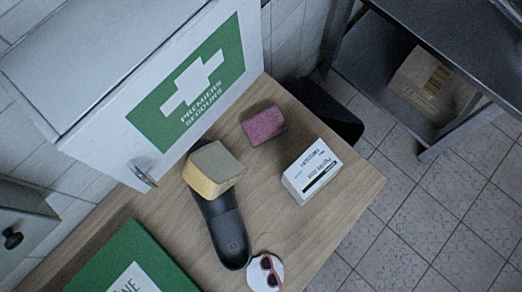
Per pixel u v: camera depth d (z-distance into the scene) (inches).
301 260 43.67
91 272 41.53
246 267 43.44
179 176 46.74
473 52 51.32
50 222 31.76
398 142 82.58
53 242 43.15
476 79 50.07
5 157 28.70
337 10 63.17
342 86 86.76
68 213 41.60
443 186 79.57
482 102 85.54
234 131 48.57
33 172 32.42
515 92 49.47
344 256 75.20
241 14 27.42
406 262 74.85
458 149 82.10
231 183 42.95
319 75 86.02
